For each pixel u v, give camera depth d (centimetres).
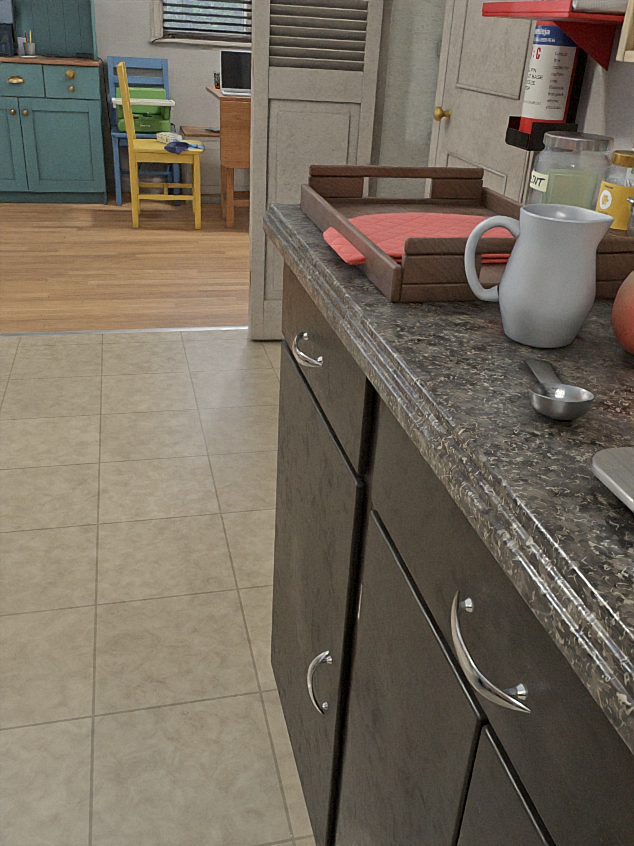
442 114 195.0
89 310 328.2
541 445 46.2
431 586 58.1
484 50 175.9
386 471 66.9
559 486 42.1
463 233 86.3
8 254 395.3
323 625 94.7
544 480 42.6
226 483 211.8
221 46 522.2
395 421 63.8
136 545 184.7
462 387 53.2
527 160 156.5
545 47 134.8
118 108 484.4
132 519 194.1
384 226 87.2
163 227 464.8
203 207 520.6
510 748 46.8
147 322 319.4
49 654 151.9
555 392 51.0
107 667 149.7
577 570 35.5
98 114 483.3
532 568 38.3
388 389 57.3
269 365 286.6
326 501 89.2
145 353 289.9
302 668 109.5
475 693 51.3
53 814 121.7
